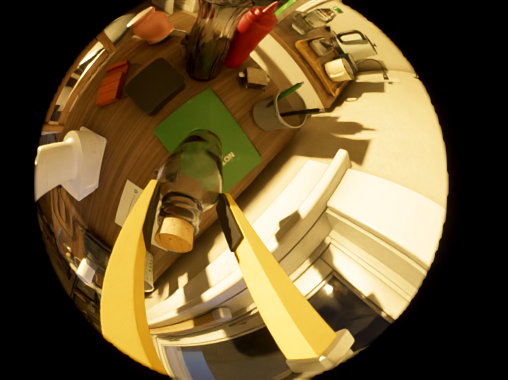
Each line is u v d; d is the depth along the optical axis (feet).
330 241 0.605
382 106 0.481
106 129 0.525
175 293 0.716
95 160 0.490
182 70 0.621
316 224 0.542
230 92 0.800
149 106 0.565
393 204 0.238
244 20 0.252
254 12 0.194
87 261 0.481
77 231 0.480
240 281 0.474
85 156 0.365
